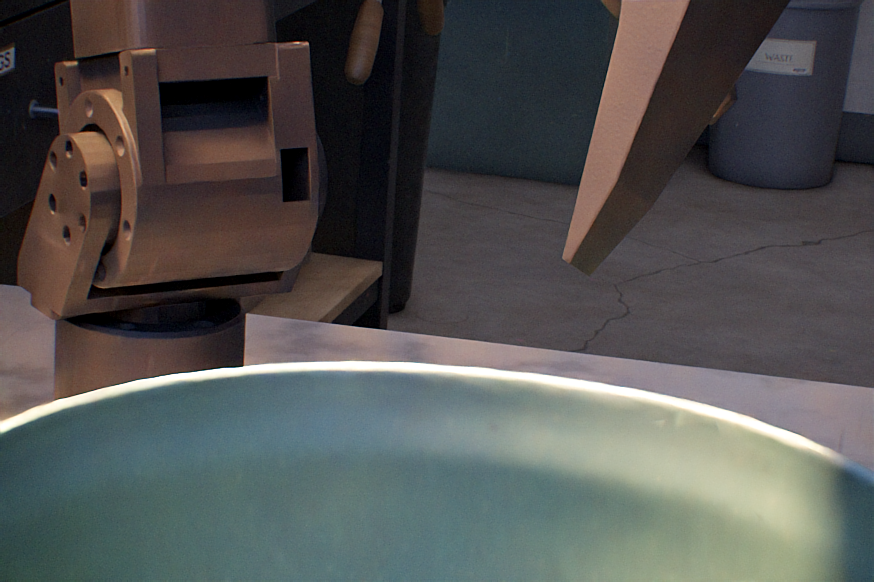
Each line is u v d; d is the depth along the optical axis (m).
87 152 0.772
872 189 4.966
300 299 3.137
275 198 0.787
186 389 0.453
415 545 0.471
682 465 0.454
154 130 0.765
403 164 3.888
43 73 2.107
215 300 0.841
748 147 4.905
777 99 4.858
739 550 0.447
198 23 0.779
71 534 0.439
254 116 0.789
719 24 0.417
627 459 0.459
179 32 0.775
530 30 4.791
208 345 0.812
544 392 0.464
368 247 3.324
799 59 4.832
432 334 3.890
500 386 0.466
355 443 0.466
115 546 0.447
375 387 0.466
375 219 3.312
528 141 4.846
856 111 5.159
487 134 4.862
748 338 3.975
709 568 0.452
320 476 0.466
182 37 0.776
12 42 2.037
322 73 3.804
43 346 0.973
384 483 0.468
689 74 0.415
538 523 0.467
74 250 0.783
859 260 4.458
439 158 4.898
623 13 0.408
